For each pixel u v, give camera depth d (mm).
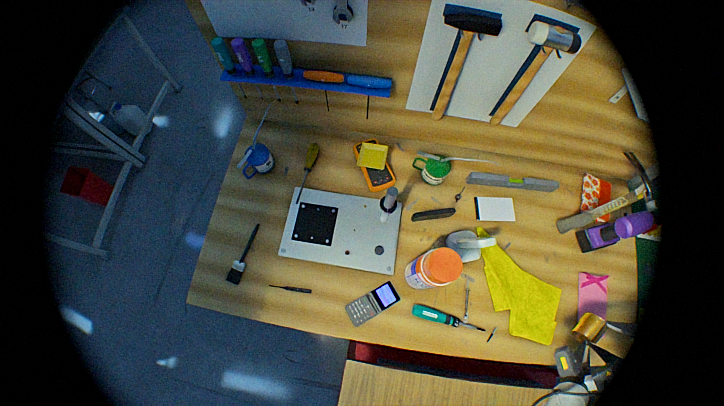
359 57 608
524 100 629
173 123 1983
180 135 1945
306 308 752
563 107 617
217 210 848
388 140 918
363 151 852
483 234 799
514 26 460
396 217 810
